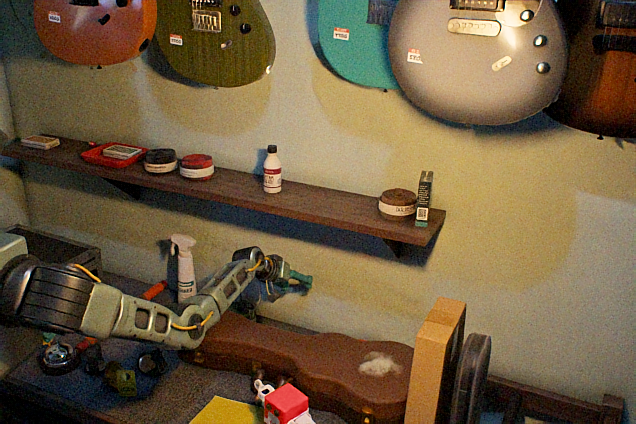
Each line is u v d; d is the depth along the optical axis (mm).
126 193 2026
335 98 1607
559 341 1576
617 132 1233
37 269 1069
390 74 1382
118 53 1446
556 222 1478
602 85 1212
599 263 1469
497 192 1513
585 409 1565
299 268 1838
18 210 2220
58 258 1965
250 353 1658
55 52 1524
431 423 1310
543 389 1620
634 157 1360
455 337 1351
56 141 1967
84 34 1469
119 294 1152
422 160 1565
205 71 1580
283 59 1631
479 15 1090
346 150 1644
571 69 1225
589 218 1444
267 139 1734
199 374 1695
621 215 1412
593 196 1423
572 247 1483
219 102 1759
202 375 1691
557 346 1583
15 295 1056
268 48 1491
